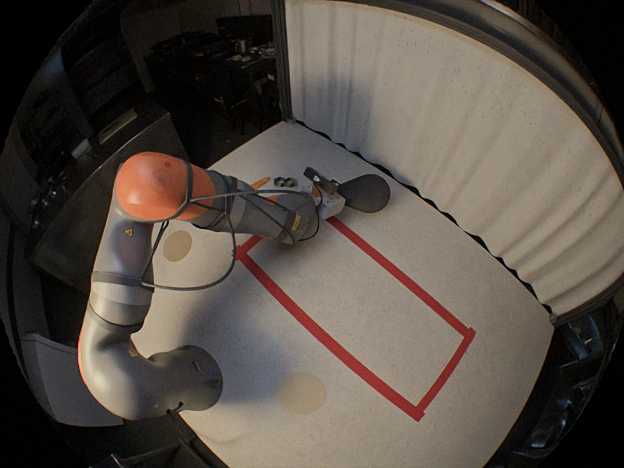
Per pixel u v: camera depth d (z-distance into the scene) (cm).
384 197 84.0
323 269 83.2
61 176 101.3
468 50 42.7
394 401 60.0
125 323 31.2
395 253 85.7
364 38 63.0
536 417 85.6
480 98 51.9
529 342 63.2
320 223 92.4
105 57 293.1
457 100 58.4
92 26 169.1
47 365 51.1
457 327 70.7
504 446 81.4
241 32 196.8
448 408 56.4
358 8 53.4
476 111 56.2
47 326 114.9
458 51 45.4
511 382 56.4
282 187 101.5
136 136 111.3
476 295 76.0
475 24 78.7
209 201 42.5
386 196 83.9
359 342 70.6
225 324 73.4
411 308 75.4
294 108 121.1
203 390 54.1
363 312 75.4
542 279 68.4
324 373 65.9
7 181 64.5
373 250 86.5
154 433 99.4
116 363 28.7
